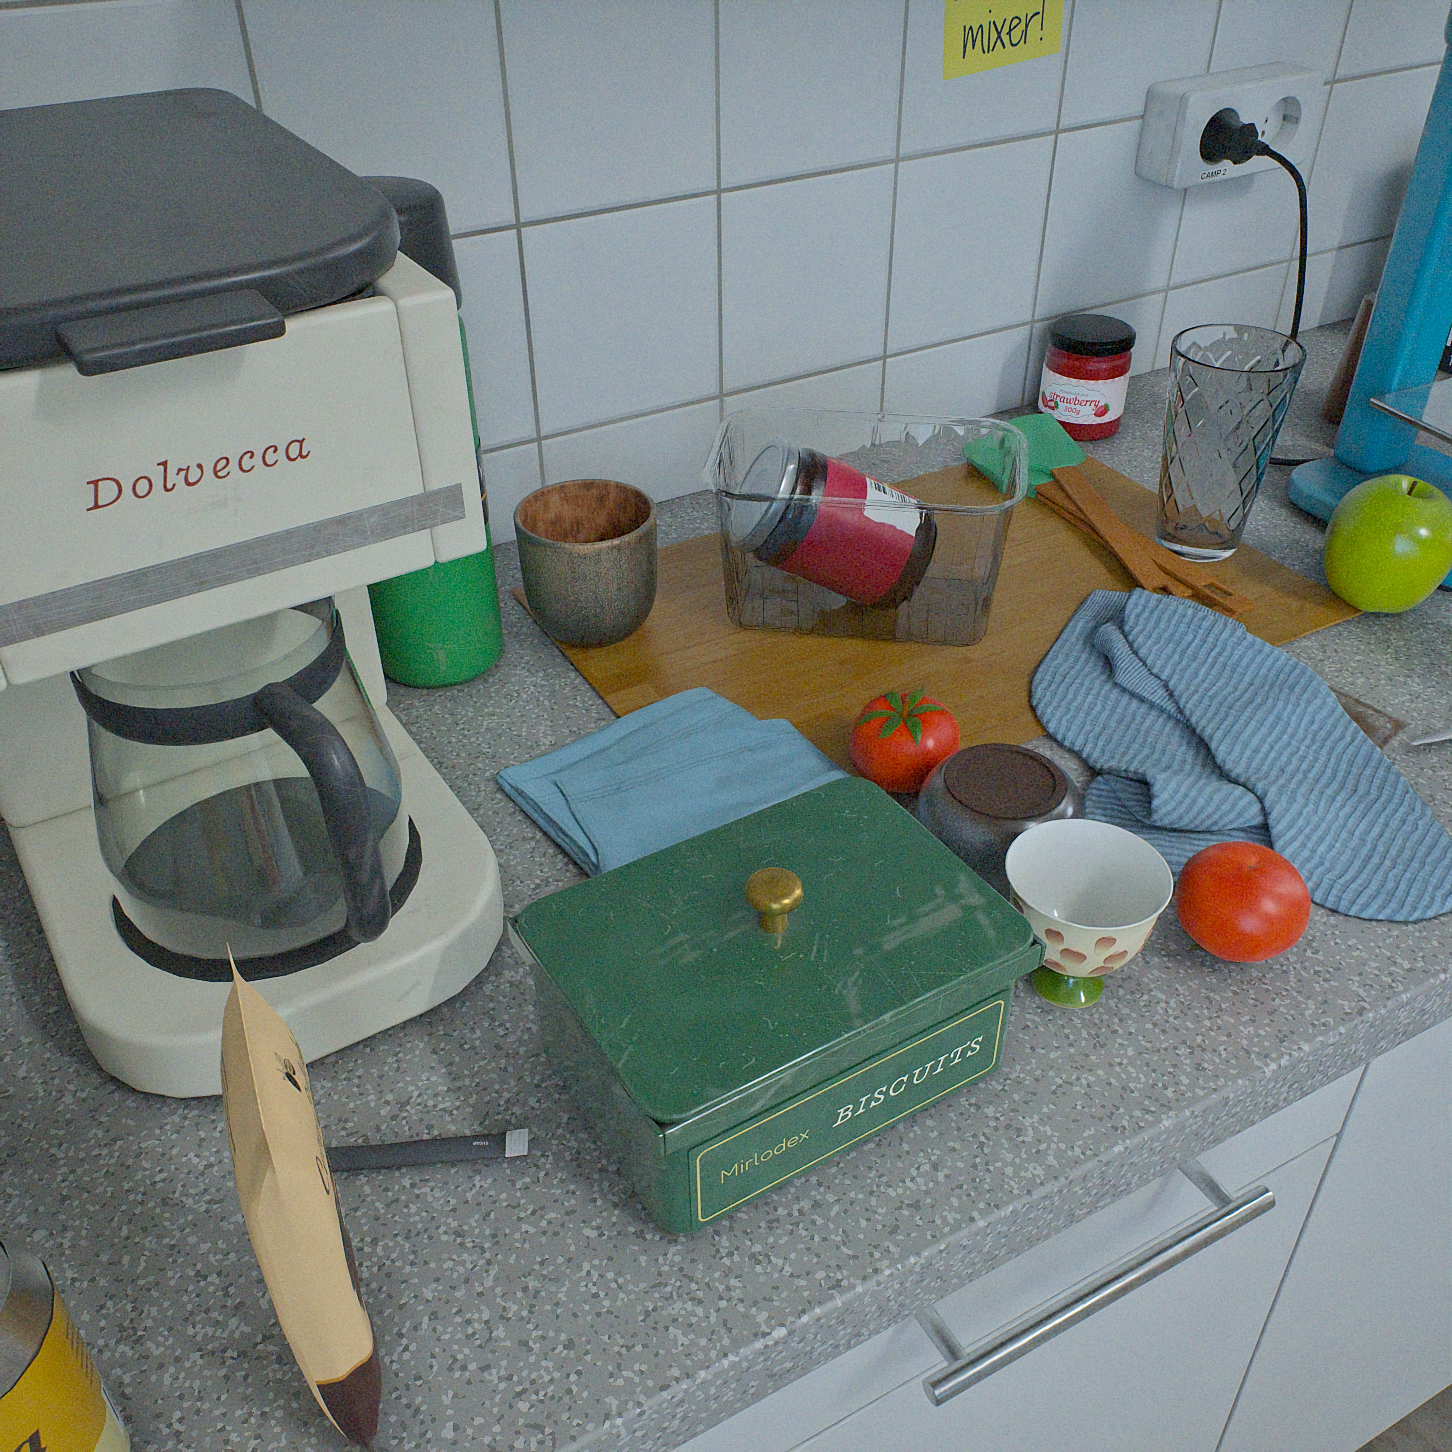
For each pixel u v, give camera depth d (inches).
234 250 17.49
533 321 35.51
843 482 32.82
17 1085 23.77
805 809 24.48
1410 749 30.82
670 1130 19.29
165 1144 22.78
